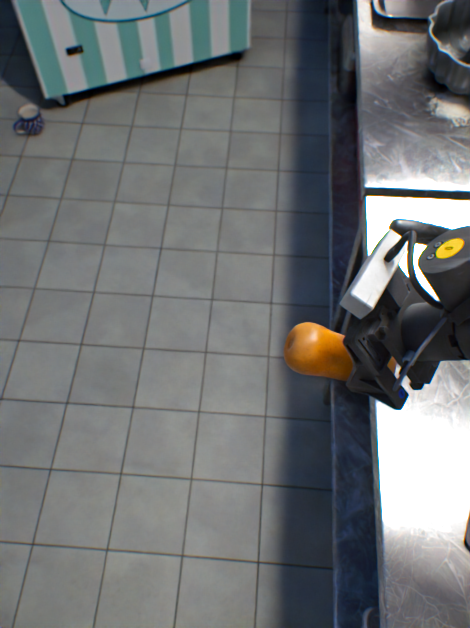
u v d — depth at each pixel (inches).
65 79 94.97
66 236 86.21
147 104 100.36
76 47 91.16
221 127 97.39
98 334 77.82
